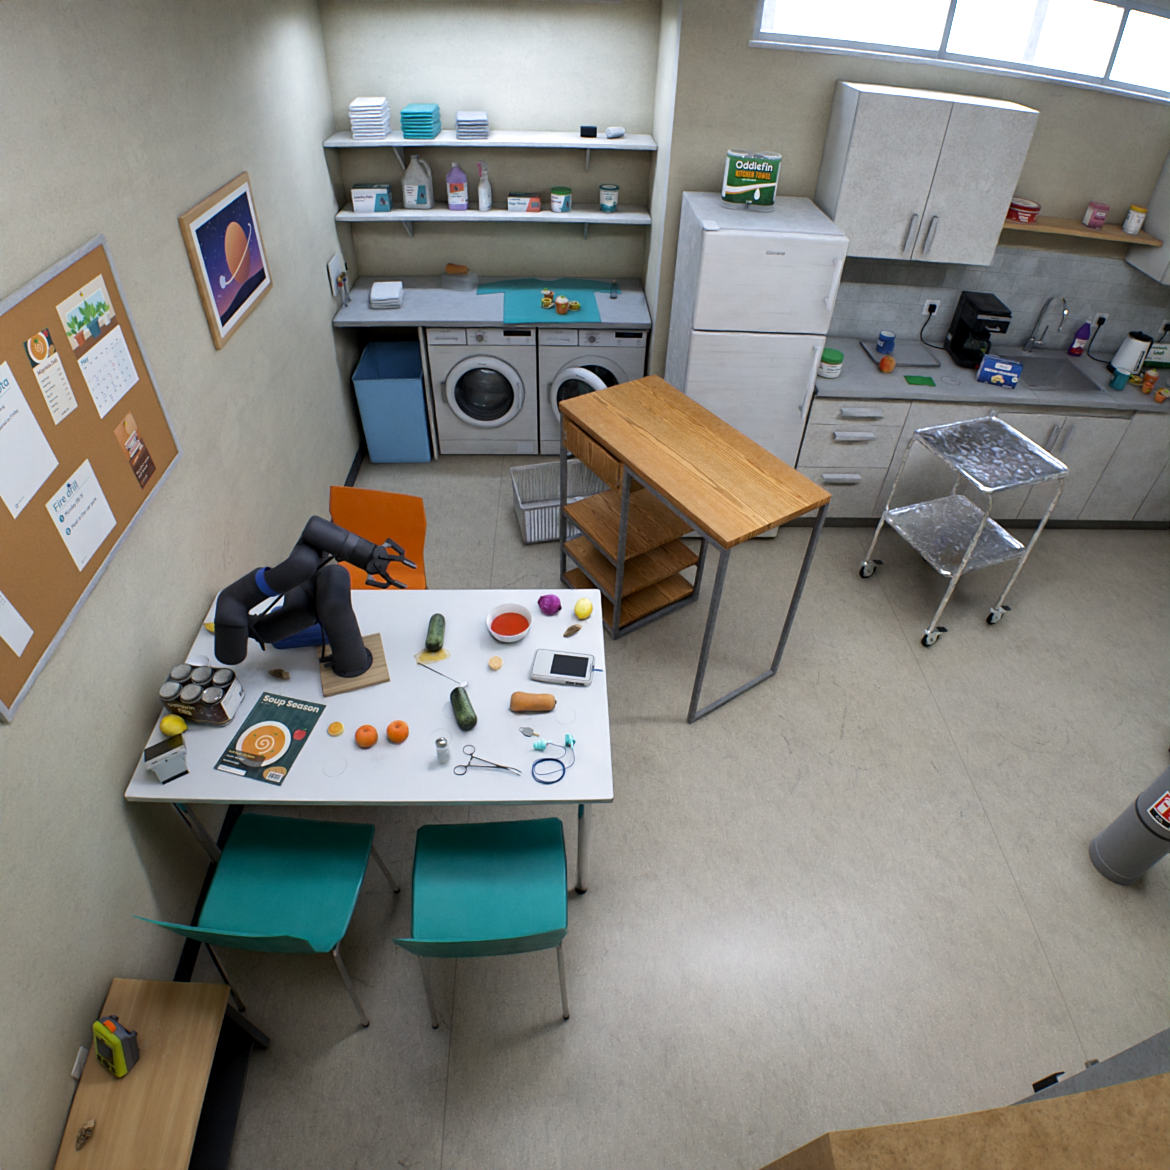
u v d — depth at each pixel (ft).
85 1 4.973
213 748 6.289
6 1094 4.151
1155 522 13.222
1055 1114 2.047
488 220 12.053
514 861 6.584
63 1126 4.683
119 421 5.912
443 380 13.073
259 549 9.082
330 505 9.057
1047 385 12.462
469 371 12.891
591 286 13.372
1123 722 9.794
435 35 10.891
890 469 11.851
